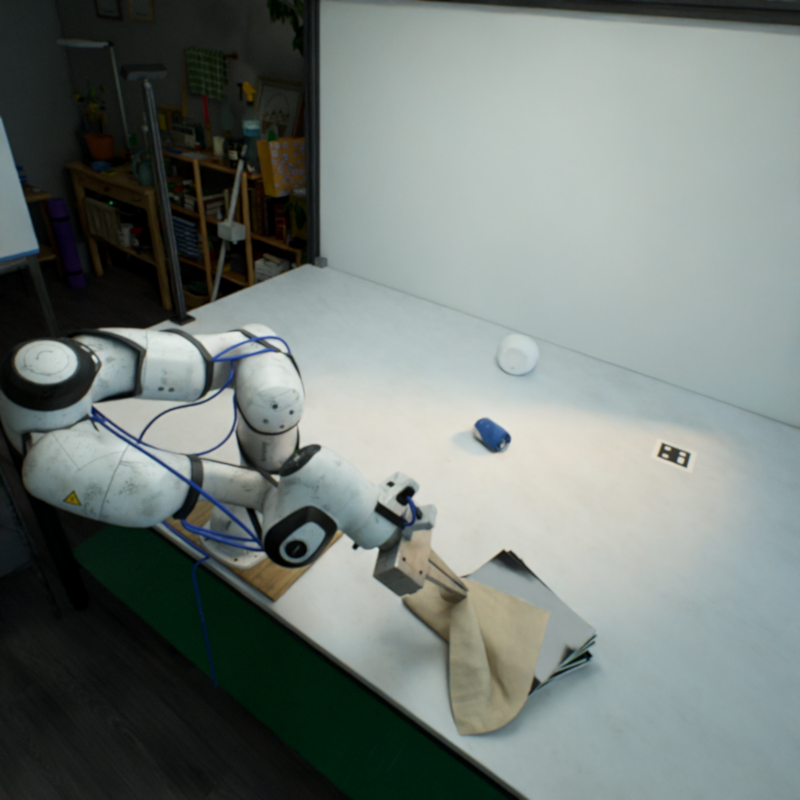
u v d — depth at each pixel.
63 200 3.656
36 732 1.585
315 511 0.782
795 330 1.465
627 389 1.669
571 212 1.659
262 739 1.610
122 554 1.826
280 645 1.604
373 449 1.356
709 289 1.539
